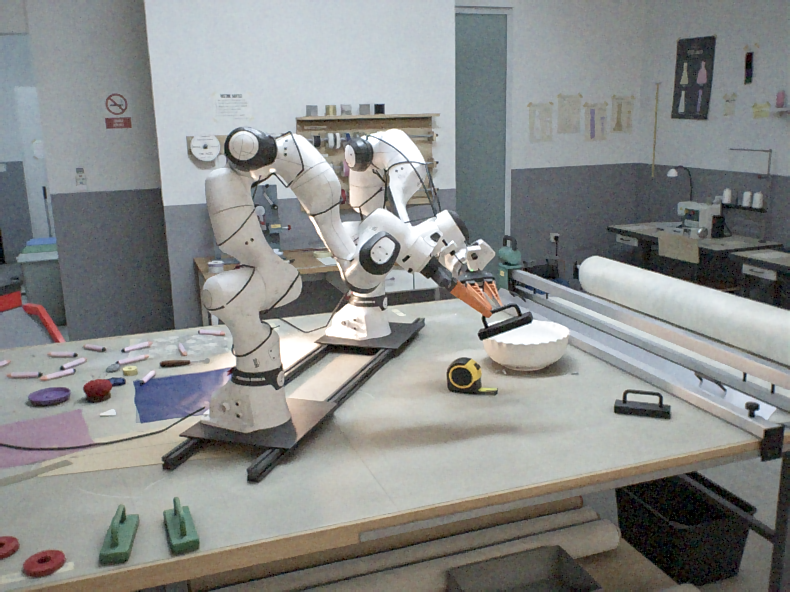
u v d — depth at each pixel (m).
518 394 2.170
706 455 1.792
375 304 2.596
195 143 4.147
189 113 4.188
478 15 5.844
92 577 1.357
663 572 2.587
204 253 4.379
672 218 6.232
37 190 8.325
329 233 1.929
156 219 5.322
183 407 2.130
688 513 3.084
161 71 4.094
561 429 1.929
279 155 1.838
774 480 3.533
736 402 2.005
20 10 4.804
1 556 1.413
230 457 1.815
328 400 2.081
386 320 2.646
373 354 2.556
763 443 1.828
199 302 4.429
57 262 6.299
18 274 8.594
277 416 1.900
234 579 2.468
